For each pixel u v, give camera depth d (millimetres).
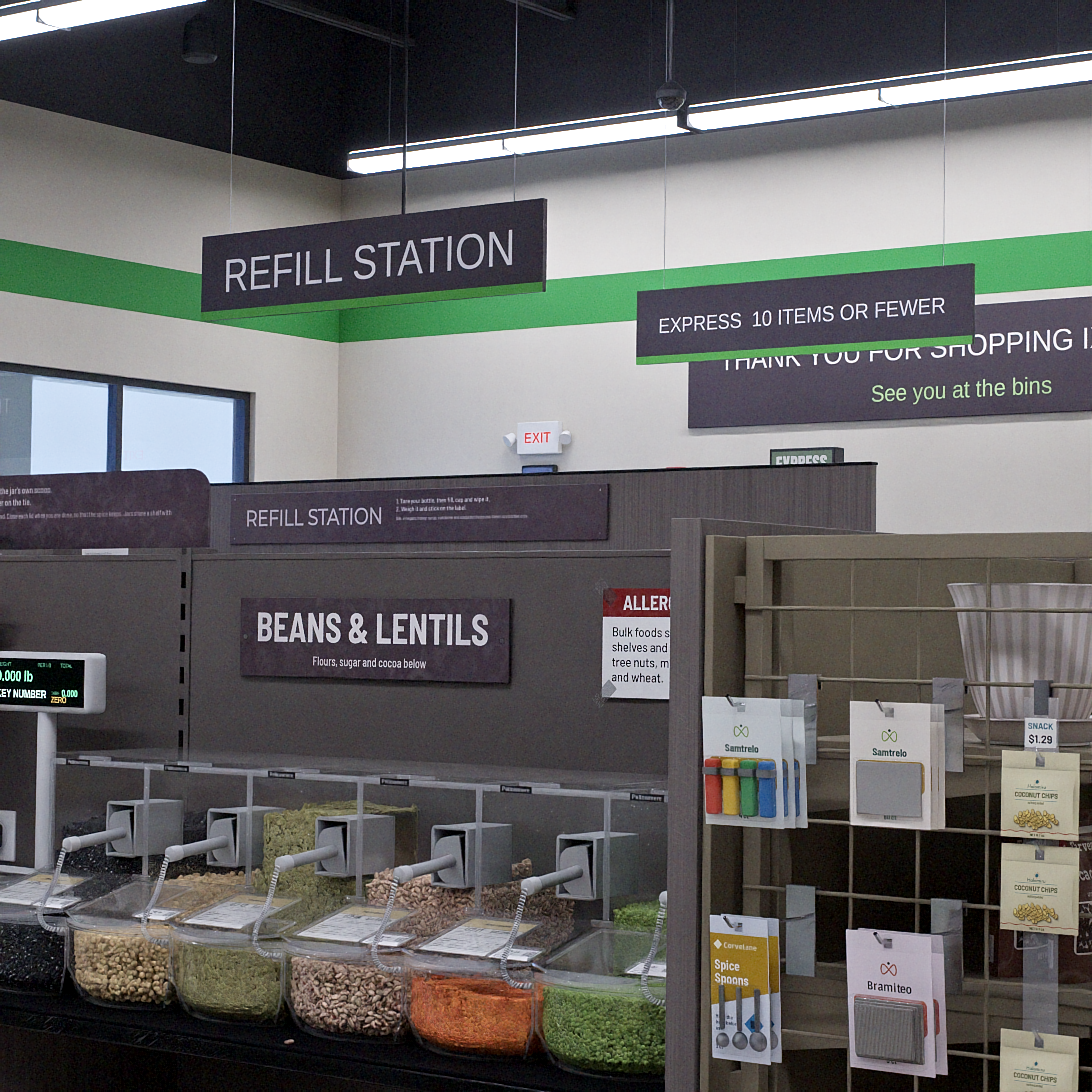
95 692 3809
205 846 3336
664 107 10523
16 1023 3285
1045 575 3369
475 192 15741
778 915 2716
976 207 13639
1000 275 13534
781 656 2727
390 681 3607
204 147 15362
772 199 14424
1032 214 13438
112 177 14718
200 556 3843
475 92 15771
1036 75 12482
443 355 15846
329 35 16340
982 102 13642
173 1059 3806
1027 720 2502
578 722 3405
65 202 14409
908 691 3040
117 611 3949
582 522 9562
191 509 3909
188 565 3857
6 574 4108
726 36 14656
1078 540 2488
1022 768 2503
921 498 13773
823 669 2869
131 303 14830
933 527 13722
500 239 9468
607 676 3372
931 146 13819
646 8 15007
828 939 2871
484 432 15625
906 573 3039
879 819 2458
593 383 15136
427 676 3555
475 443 15664
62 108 14398
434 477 10024
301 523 10427
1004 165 13548
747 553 2719
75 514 4066
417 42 16073
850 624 2922
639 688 3340
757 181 14489
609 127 14038
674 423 14772
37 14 11536
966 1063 3158
